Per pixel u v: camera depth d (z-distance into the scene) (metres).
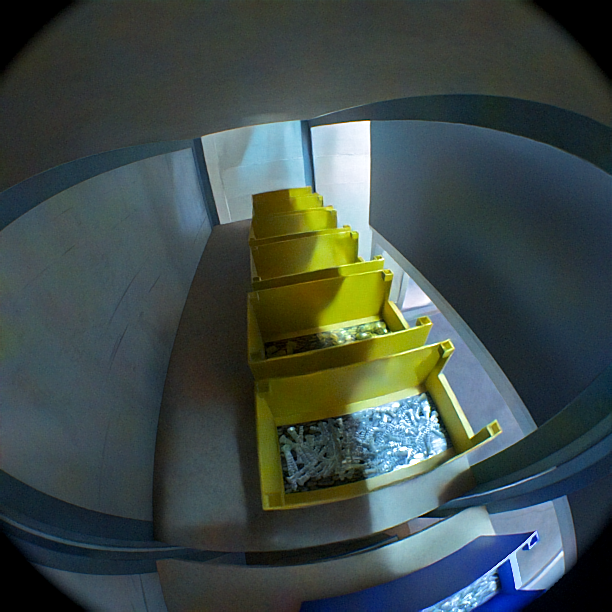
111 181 0.258
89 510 0.089
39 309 0.128
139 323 0.327
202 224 0.778
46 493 0.056
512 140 0.223
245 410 0.305
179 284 0.523
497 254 0.353
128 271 0.313
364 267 0.375
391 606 0.054
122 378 0.251
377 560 0.133
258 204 0.675
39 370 0.114
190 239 0.639
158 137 0.315
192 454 0.251
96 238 0.232
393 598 0.067
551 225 0.211
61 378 0.142
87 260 0.214
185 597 0.078
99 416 0.183
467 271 0.454
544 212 0.218
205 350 0.396
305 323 0.391
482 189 0.343
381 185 0.752
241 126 0.601
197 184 0.745
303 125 0.696
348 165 0.969
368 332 0.377
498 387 0.393
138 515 0.158
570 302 0.197
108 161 0.225
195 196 0.716
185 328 0.443
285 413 0.278
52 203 0.141
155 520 0.166
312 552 0.336
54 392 0.127
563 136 0.053
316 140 0.879
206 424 0.288
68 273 0.177
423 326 0.255
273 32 0.053
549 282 0.239
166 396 0.323
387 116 0.256
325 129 0.850
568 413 0.080
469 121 0.133
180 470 0.231
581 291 0.173
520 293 0.310
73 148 0.111
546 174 0.186
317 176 0.986
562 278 0.209
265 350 0.367
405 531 0.348
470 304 0.462
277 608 0.086
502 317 0.364
